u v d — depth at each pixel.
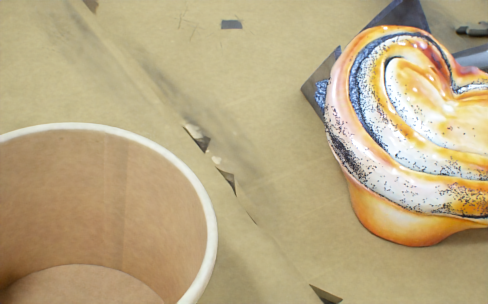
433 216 0.423
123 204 0.366
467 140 0.413
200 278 0.304
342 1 0.562
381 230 0.434
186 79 0.503
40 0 0.517
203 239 0.326
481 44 0.546
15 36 0.495
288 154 0.472
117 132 0.346
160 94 0.493
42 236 0.376
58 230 0.377
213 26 0.535
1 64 0.479
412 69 0.429
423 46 0.438
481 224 0.424
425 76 0.428
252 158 0.468
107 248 0.384
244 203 0.447
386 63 0.431
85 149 0.352
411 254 0.436
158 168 0.346
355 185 0.428
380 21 0.508
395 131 0.414
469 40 0.548
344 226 0.443
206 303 0.392
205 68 0.510
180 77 0.503
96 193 0.366
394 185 0.413
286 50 0.527
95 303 0.378
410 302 0.417
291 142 0.478
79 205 0.370
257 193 0.452
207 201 0.327
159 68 0.507
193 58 0.515
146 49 0.516
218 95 0.497
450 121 0.415
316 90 0.450
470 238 0.446
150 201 0.358
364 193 0.426
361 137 0.417
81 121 0.457
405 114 0.418
